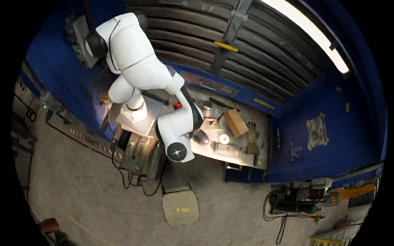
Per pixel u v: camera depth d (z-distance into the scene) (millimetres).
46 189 819
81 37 257
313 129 584
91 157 1389
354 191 2103
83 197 1124
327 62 379
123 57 238
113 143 759
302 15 116
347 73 144
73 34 211
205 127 944
